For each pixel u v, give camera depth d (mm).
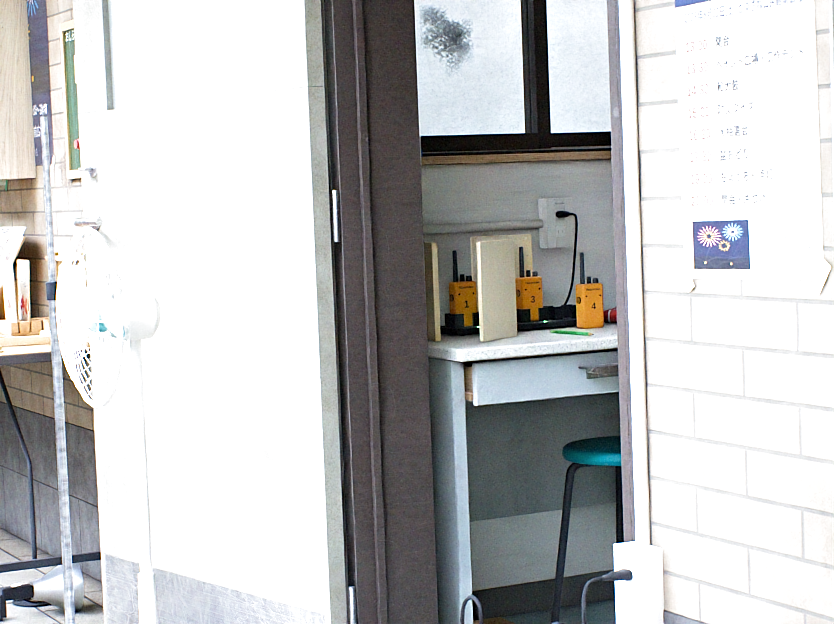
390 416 3697
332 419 3645
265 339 3768
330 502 3648
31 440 5657
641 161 2706
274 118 3684
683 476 2666
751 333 2505
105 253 3545
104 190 4258
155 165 4067
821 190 2359
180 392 4053
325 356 3630
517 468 4499
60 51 5145
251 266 3790
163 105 4021
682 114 2608
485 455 4456
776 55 2417
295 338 3682
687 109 2597
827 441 2381
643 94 2690
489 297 3936
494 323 3954
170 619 4159
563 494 4564
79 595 4742
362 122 3627
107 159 4236
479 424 4445
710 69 2544
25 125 5408
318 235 3612
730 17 2497
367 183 3638
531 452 4516
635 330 2721
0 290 5334
